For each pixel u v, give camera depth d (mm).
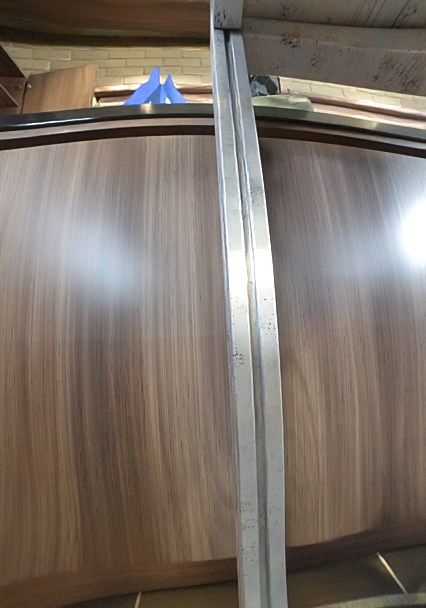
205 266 225
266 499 114
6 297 205
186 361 211
